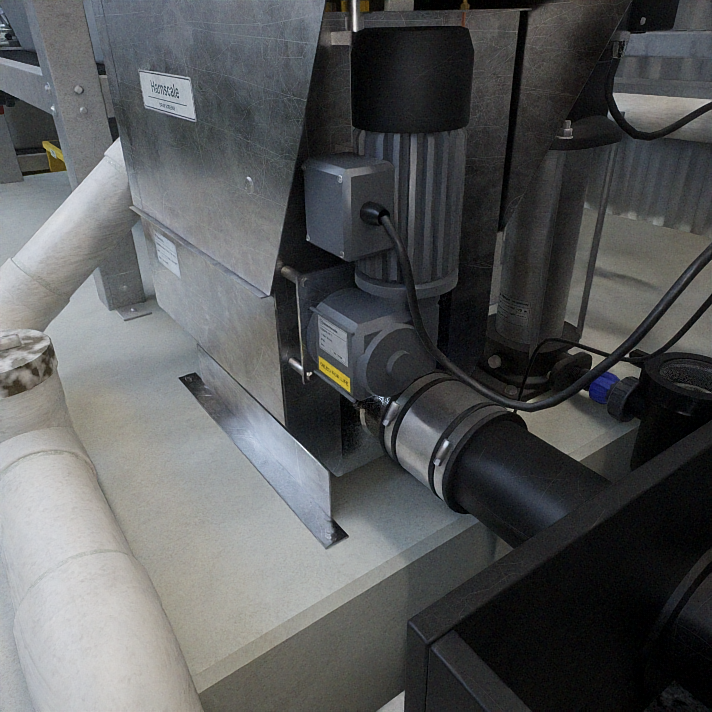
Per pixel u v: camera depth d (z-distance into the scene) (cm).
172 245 84.1
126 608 51.4
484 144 69.9
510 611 29.4
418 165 49.0
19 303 102.1
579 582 33.3
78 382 112.4
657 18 75.9
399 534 77.8
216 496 84.6
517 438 61.8
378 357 55.0
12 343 72.0
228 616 67.6
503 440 61.7
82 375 114.7
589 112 86.0
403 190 50.0
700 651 44.8
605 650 40.9
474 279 78.2
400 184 49.5
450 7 73.8
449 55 45.1
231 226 63.2
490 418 63.4
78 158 124.1
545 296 98.8
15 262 103.2
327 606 69.3
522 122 70.0
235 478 87.9
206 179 65.0
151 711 47.2
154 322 134.5
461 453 62.5
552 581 31.0
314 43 41.7
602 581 35.4
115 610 50.8
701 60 168.8
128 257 137.7
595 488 55.1
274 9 44.6
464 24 60.6
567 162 88.5
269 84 48.3
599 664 41.3
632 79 179.0
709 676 44.4
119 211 105.7
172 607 68.8
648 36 111.7
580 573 32.9
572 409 101.9
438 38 44.6
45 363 71.8
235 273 66.4
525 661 33.1
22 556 57.5
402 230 51.6
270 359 67.0
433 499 83.3
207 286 77.2
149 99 72.1
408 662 27.8
